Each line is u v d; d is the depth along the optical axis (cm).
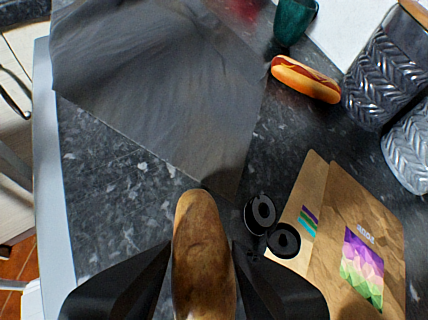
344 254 19.1
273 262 9.3
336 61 40.9
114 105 21.8
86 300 5.5
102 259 14.6
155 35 30.4
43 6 32.1
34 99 27.0
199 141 22.1
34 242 82.1
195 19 33.8
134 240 15.8
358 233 20.7
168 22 33.2
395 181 27.0
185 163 20.3
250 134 24.4
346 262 18.7
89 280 6.5
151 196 18.0
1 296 68.5
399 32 22.3
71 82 22.1
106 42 27.0
